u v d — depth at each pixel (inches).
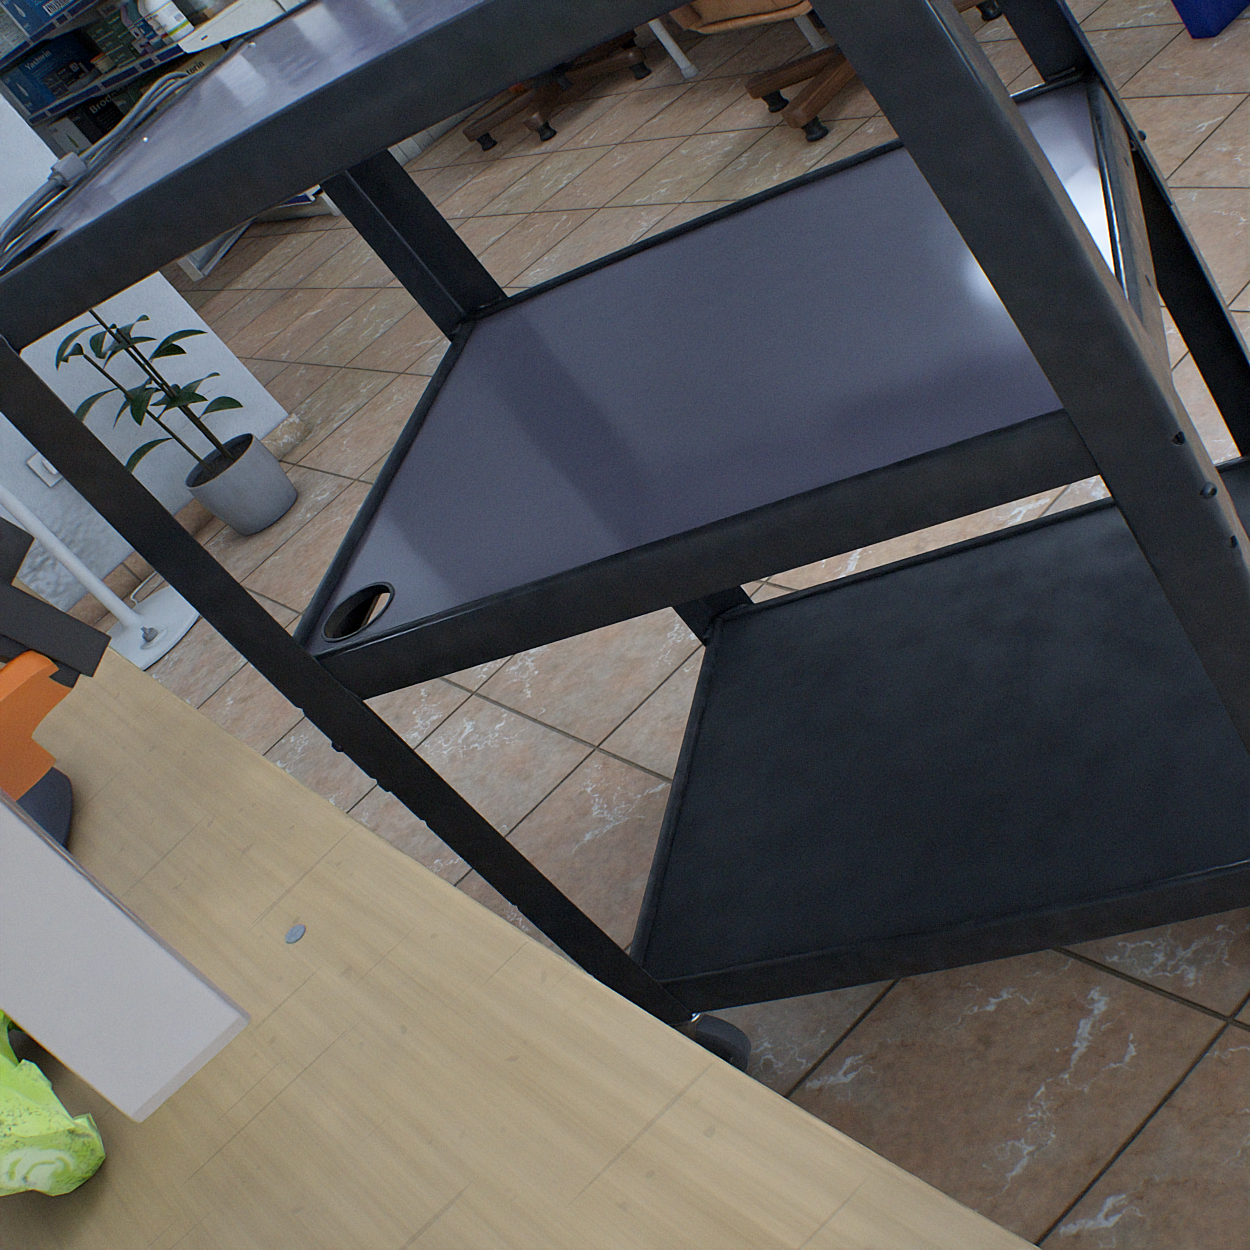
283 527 131.73
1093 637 58.40
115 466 42.34
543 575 43.89
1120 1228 46.92
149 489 139.68
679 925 58.39
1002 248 33.09
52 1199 22.41
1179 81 108.81
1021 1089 53.61
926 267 46.18
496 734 89.94
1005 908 50.69
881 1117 55.94
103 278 38.05
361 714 47.77
